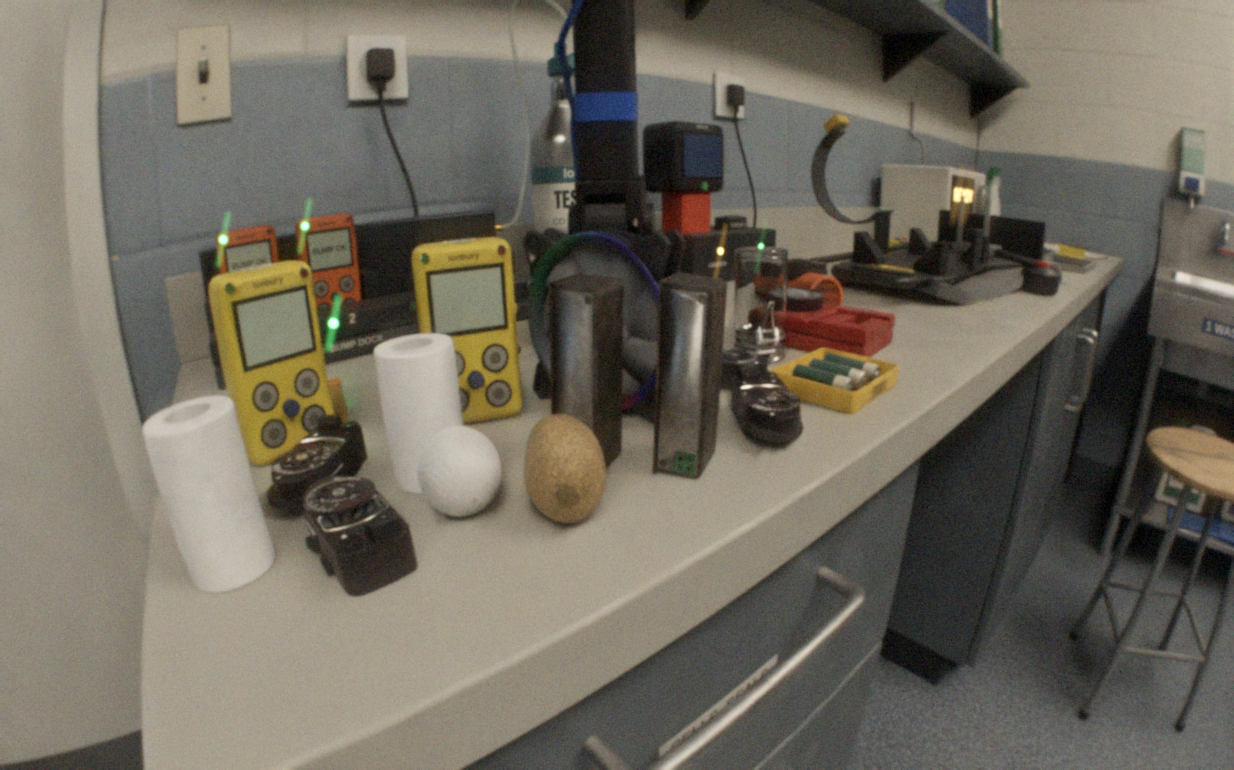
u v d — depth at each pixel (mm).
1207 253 1434
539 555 251
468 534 266
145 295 535
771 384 391
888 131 1544
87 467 611
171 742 135
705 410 300
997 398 970
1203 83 1279
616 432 331
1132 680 1050
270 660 179
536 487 256
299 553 244
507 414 397
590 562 246
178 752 132
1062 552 1587
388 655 189
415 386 281
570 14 426
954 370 483
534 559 248
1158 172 1529
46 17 402
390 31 656
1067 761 905
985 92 1889
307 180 641
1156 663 1073
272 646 186
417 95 707
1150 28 1375
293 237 576
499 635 203
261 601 210
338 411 407
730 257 901
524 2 767
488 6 734
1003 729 1027
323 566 231
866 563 437
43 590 563
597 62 454
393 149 706
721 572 264
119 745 661
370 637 197
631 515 282
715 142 865
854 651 478
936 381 456
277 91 584
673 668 289
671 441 312
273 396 322
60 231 525
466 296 360
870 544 433
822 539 369
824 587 392
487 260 360
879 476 366
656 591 235
